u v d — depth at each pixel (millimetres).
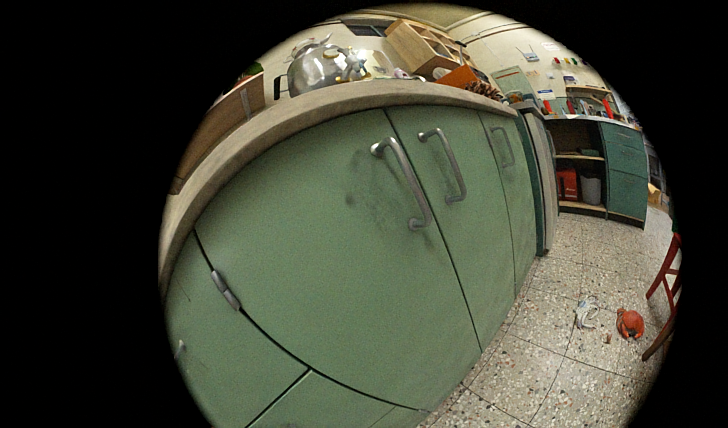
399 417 293
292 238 125
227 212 68
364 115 132
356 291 182
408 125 171
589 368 278
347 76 171
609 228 619
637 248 340
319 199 134
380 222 184
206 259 56
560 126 769
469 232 298
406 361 260
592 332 366
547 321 545
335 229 153
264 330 112
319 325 157
